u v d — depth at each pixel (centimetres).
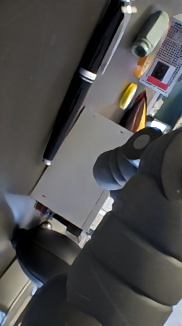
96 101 29.6
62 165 25.3
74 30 15.1
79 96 19.3
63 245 27.0
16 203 23.1
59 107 19.8
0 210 20.3
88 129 25.7
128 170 8.8
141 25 29.5
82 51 17.9
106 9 17.8
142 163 5.3
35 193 25.1
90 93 25.5
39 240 26.9
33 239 27.1
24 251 26.8
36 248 26.4
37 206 26.1
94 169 9.6
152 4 28.8
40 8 11.2
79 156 25.3
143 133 8.9
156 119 294.4
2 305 31.3
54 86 16.9
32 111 15.9
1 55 10.5
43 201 24.9
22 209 26.0
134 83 49.9
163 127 275.6
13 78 12.2
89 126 25.7
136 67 41.0
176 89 272.0
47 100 17.1
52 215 28.0
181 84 267.8
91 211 25.6
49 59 14.3
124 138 25.3
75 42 16.1
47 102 17.2
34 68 13.4
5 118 13.5
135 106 62.0
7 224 24.1
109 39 17.8
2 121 13.4
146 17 29.6
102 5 16.8
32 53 12.5
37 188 25.1
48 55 14.0
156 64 51.1
